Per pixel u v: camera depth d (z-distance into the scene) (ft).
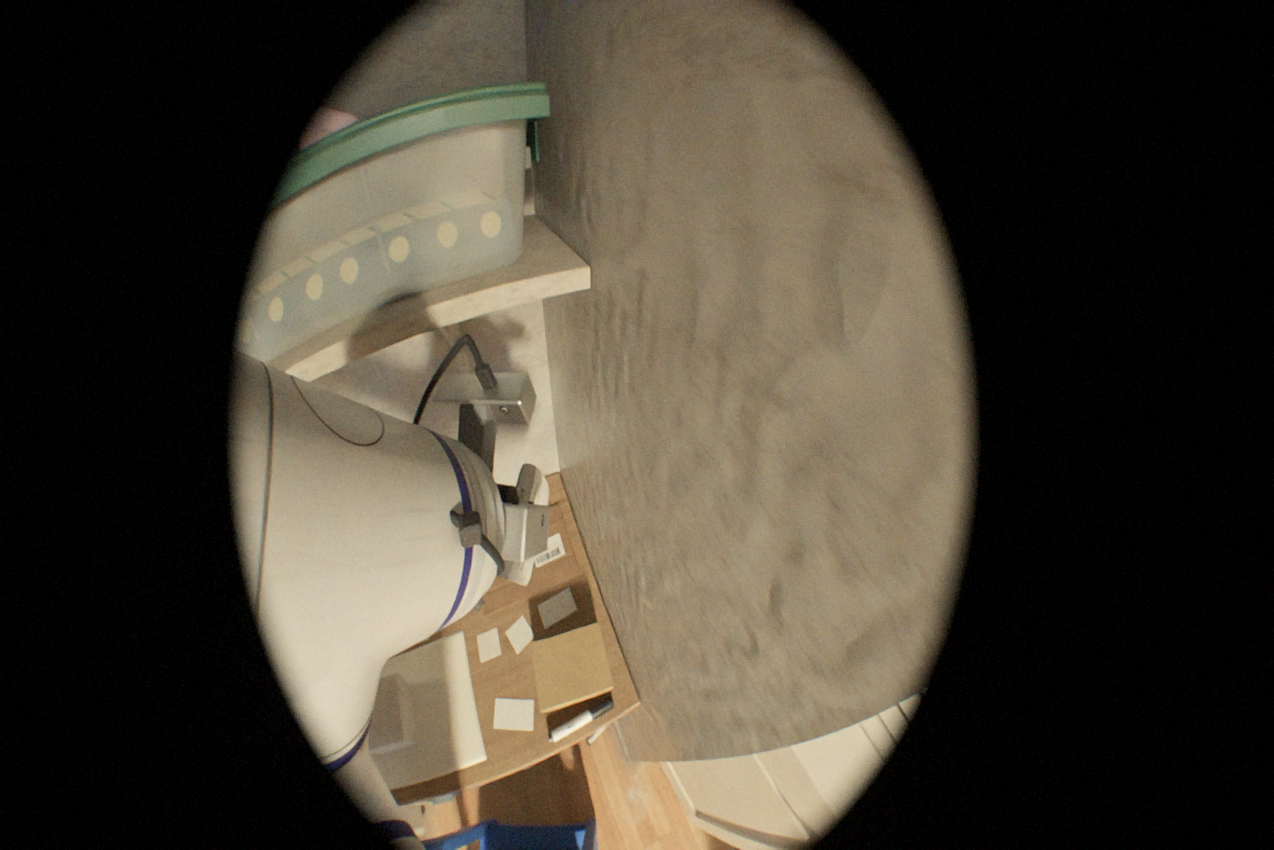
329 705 0.205
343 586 0.218
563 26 0.657
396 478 0.323
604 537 1.551
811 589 0.357
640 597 1.163
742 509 0.484
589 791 2.887
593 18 0.509
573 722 1.468
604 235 0.770
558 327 1.542
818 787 0.697
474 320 1.704
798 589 0.382
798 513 0.366
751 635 0.510
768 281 0.340
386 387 1.621
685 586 0.753
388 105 0.914
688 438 0.606
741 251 0.368
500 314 1.764
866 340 0.234
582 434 1.525
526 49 1.047
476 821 2.507
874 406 0.239
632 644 1.482
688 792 2.321
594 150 0.700
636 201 0.583
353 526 0.240
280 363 0.607
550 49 0.793
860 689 0.273
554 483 2.635
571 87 0.726
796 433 0.349
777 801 0.972
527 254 1.001
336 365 0.668
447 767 1.264
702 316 0.482
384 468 0.307
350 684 0.235
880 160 0.165
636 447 0.883
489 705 1.531
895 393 0.213
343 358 0.671
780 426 0.373
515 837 2.199
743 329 0.402
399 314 0.721
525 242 1.116
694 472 0.610
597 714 1.503
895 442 0.220
